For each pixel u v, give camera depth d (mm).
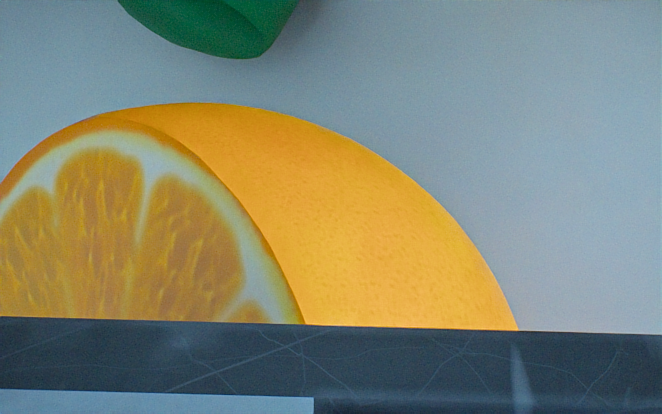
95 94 275
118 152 180
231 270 163
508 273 232
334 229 163
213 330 78
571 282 227
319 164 172
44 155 193
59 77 279
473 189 237
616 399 74
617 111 228
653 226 223
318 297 156
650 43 227
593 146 229
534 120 234
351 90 250
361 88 249
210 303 166
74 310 187
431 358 76
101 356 76
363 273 160
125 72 272
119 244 180
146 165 175
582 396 74
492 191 236
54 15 282
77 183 187
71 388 73
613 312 223
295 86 255
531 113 235
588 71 231
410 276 165
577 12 234
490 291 180
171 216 172
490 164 236
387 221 169
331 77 252
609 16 231
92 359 75
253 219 160
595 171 228
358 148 186
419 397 73
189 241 169
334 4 254
